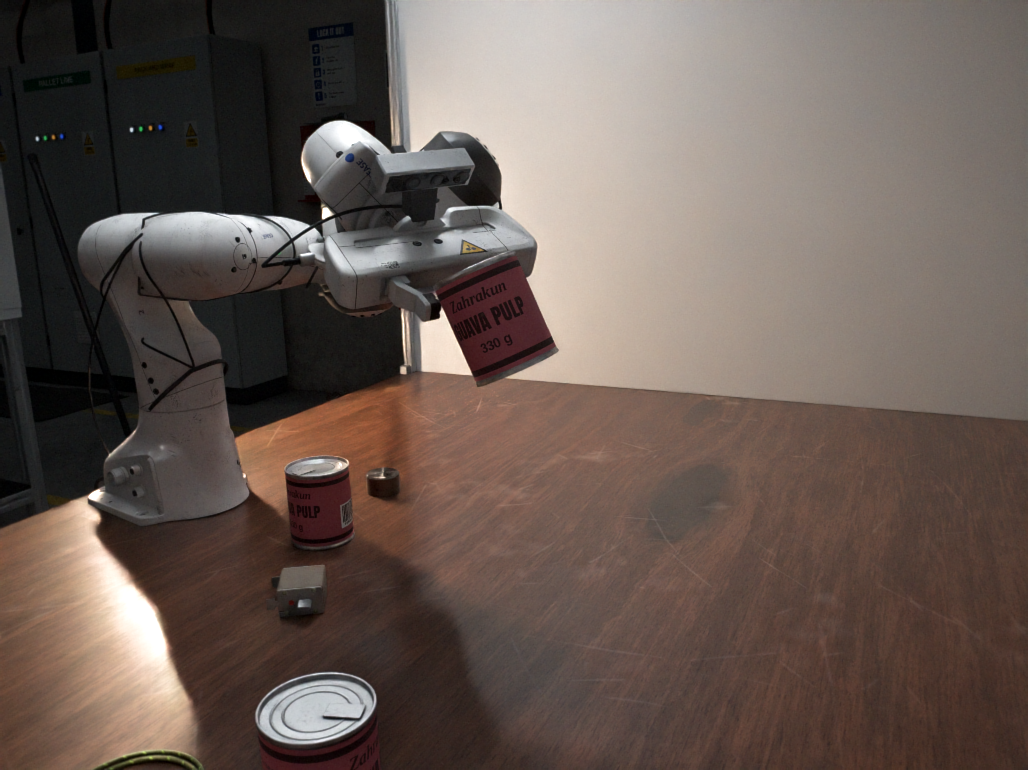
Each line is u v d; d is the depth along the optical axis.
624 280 1.643
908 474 1.156
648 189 1.582
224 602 0.845
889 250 1.425
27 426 2.759
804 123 1.439
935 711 0.638
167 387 1.037
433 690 0.688
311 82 4.535
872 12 1.355
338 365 4.881
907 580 0.851
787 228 1.490
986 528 0.969
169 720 0.653
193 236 0.974
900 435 1.332
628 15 1.526
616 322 1.669
